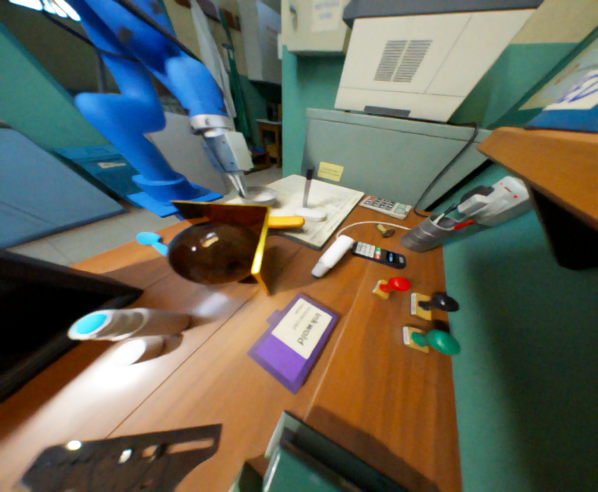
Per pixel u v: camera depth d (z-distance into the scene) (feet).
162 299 0.718
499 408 0.485
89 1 0.580
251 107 6.649
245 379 0.539
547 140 0.273
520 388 0.474
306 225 1.187
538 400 0.433
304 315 0.680
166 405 0.478
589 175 0.180
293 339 0.607
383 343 0.664
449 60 1.060
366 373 0.582
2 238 3.079
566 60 1.288
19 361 0.481
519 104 1.538
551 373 0.443
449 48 1.026
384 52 1.162
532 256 0.675
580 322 0.456
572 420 0.375
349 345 0.647
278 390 0.526
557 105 0.306
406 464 0.438
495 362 0.561
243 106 5.999
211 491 0.381
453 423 0.506
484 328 0.659
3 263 0.369
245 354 0.592
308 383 0.546
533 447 0.396
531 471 0.378
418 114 1.326
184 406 0.480
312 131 1.745
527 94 1.550
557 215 0.445
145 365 0.543
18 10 6.176
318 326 0.651
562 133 0.262
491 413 0.492
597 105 0.258
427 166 1.490
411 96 1.266
